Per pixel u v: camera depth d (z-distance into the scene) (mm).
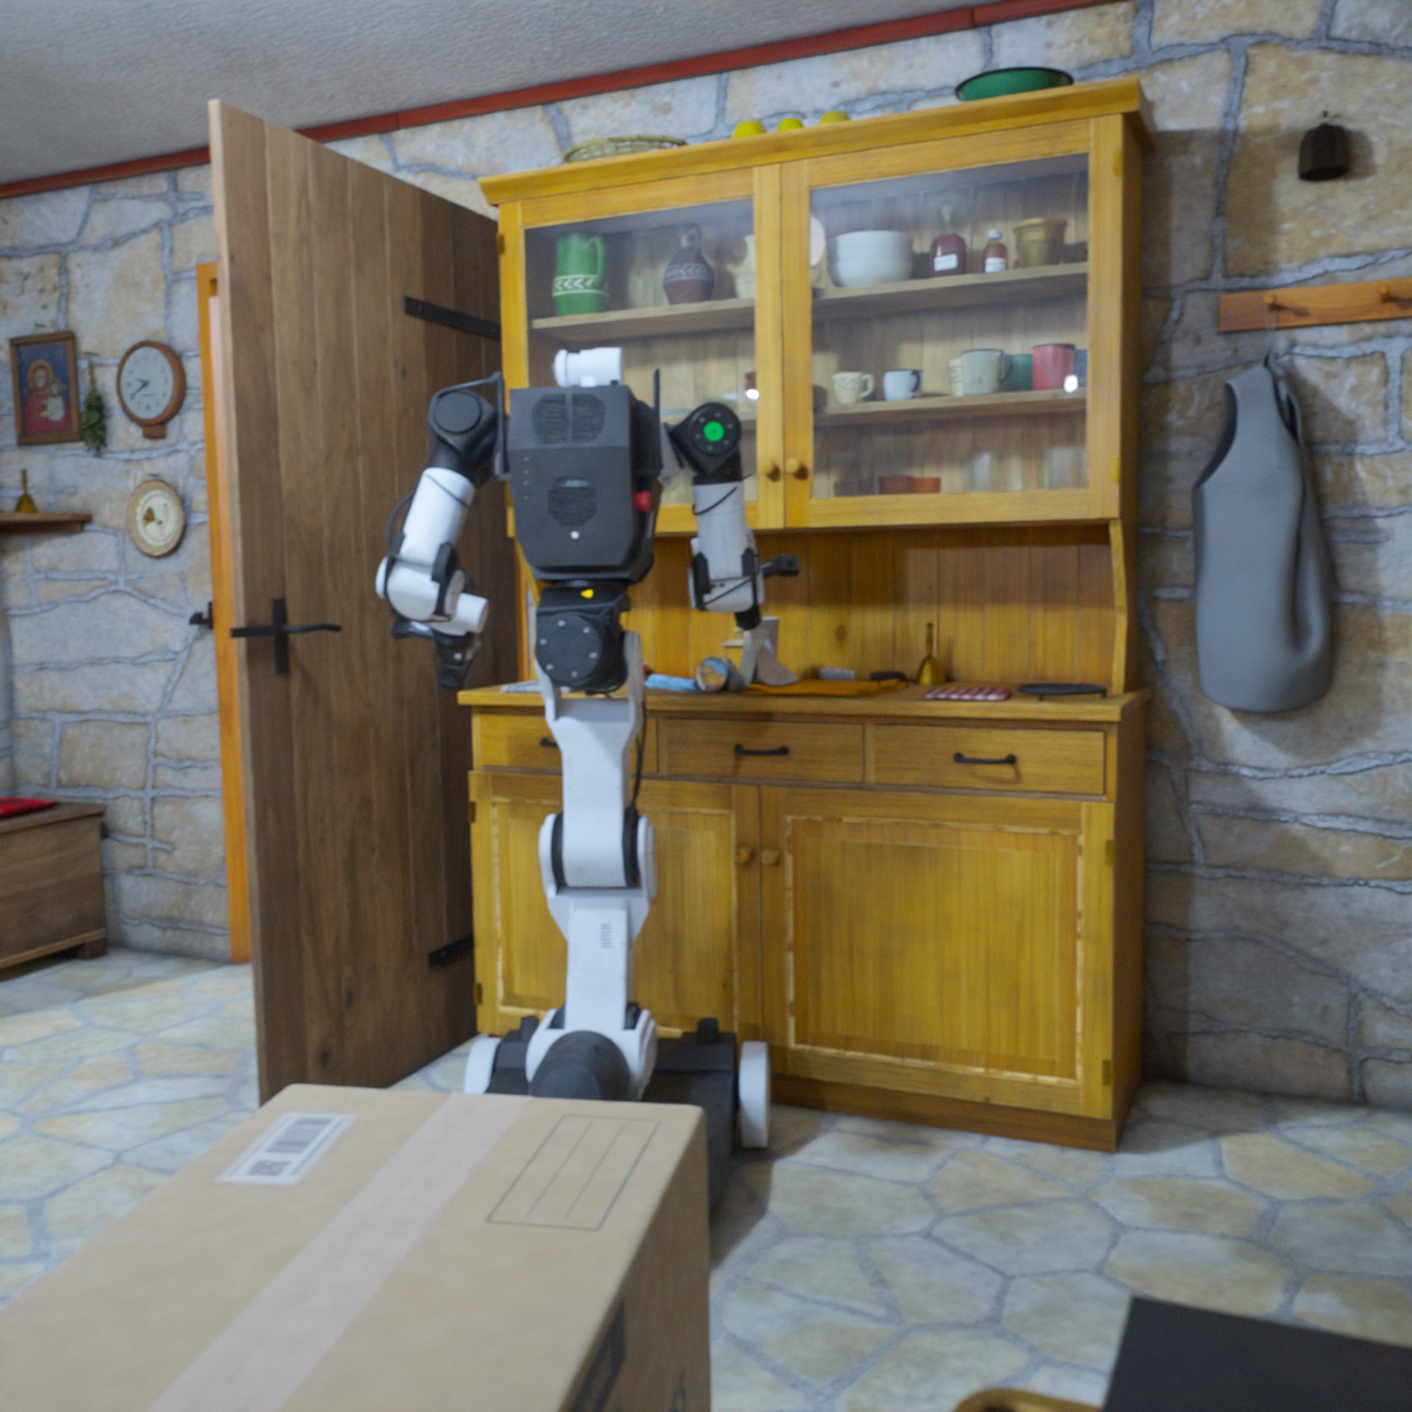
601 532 2294
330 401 2833
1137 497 2906
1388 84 2696
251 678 2627
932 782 2706
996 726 2651
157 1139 2815
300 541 2753
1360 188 2731
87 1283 1203
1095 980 2598
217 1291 1185
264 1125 1543
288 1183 1394
